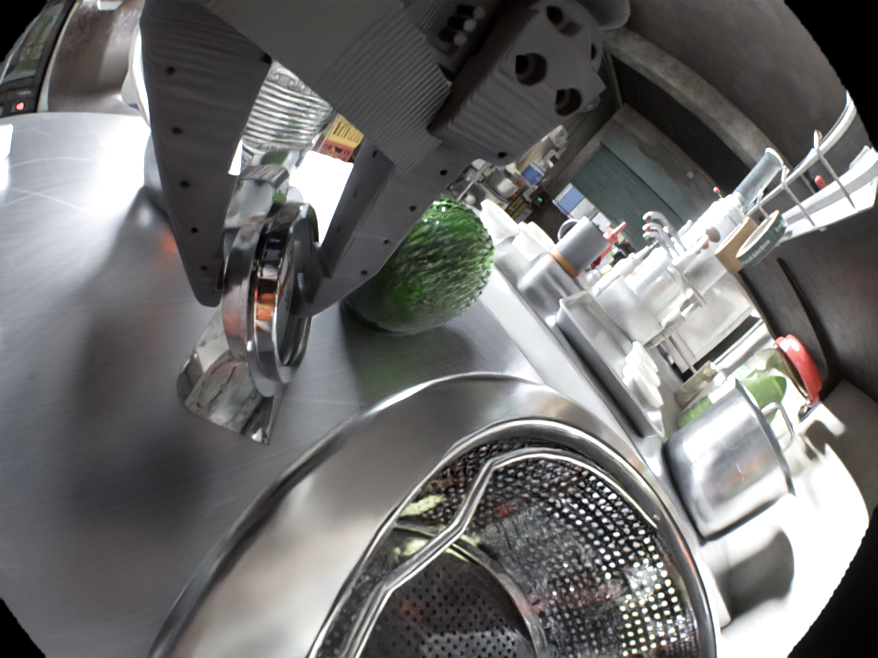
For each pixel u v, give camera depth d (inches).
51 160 3.47
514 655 3.39
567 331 14.17
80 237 3.42
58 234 3.14
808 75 27.49
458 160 2.43
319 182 9.30
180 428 3.16
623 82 167.35
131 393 2.98
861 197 3.35
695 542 9.98
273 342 2.94
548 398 2.66
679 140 169.59
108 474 2.32
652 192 196.35
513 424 2.13
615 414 12.32
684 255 20.84
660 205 194.20
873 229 3.65
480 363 8.10
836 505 6.31
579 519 3.41
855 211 3.82
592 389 12.68
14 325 2.16
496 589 4.07
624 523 3.15
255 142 4.28
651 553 2.94
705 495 10.65
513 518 3.73
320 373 4.99
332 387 4.96
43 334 2.46
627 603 2.96
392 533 3.89
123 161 4.80
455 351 7.75
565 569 3.63
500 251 16.74
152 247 4.30
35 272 2.65
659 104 152.09
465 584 3.89
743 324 43.79
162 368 3.42
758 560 9.91
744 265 13.34
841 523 4.87
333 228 3.16
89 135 4.45
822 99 28.30
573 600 3.49
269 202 5.64
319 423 4.41
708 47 69.14
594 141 215.46
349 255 2.95
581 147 220.44
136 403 2.96
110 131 4.95
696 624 2.11
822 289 11.41
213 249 2.36
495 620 3.68
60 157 3.66
